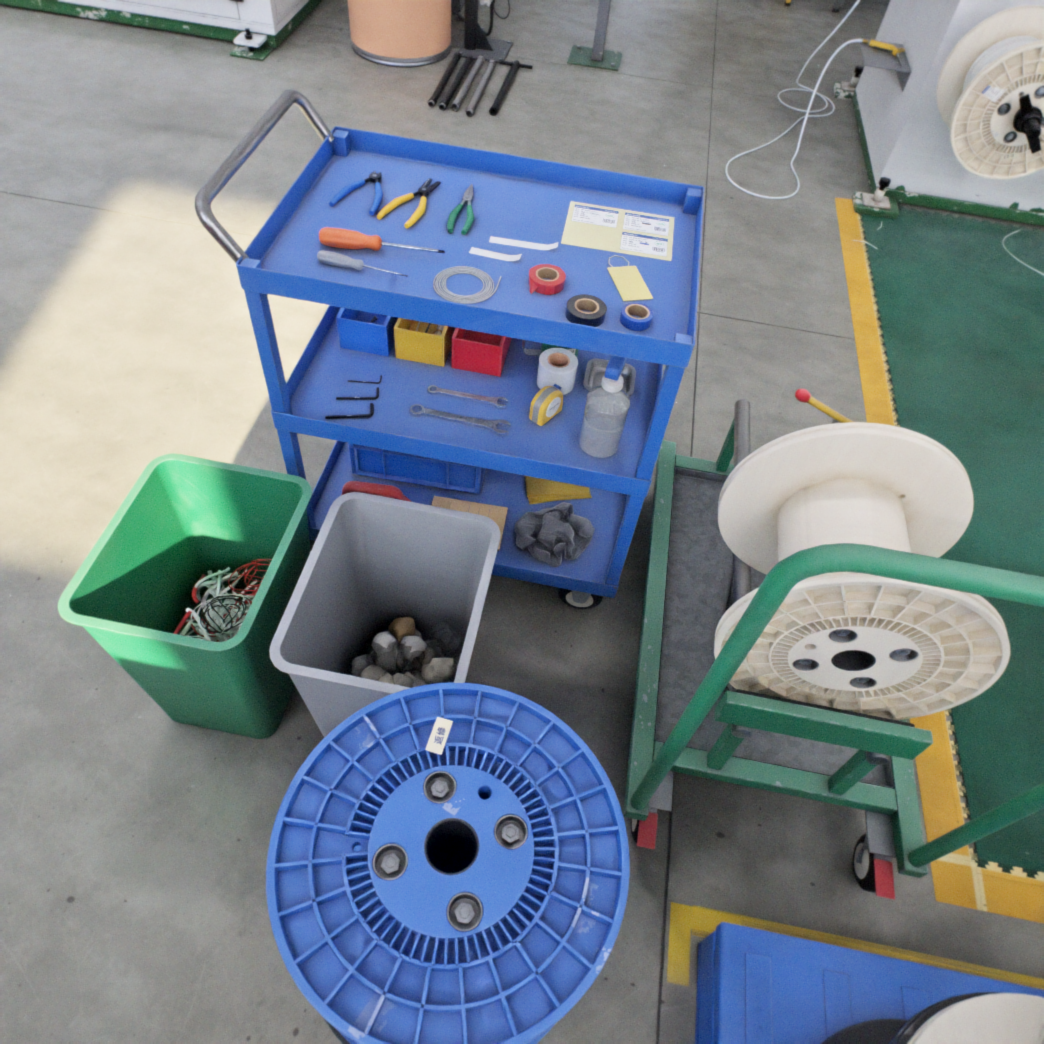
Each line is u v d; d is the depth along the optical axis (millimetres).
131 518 1334
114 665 1612
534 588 1809
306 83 3300
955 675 1154
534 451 1440
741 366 2364
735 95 3552
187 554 1536
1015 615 1860
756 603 796
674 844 1476
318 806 898
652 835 1384
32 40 3353
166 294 2367
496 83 3440
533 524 1747
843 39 4078
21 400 2052
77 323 2255
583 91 3457
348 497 1370
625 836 891
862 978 1226
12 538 1785
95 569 1258
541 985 798
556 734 974
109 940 1308
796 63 3834
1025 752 1642
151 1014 1249
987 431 2259
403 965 806
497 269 1273
